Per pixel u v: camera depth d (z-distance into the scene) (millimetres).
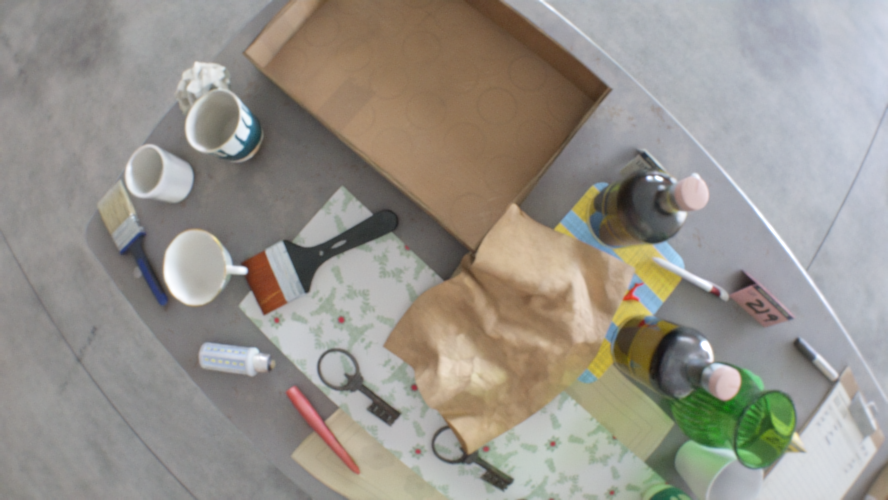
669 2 1338
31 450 1285
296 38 576
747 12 1338
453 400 535
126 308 1306
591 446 558
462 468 557
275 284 557
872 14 1342
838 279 1301
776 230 1308
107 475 1283
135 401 1294
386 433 559
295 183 573
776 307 517
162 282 569
